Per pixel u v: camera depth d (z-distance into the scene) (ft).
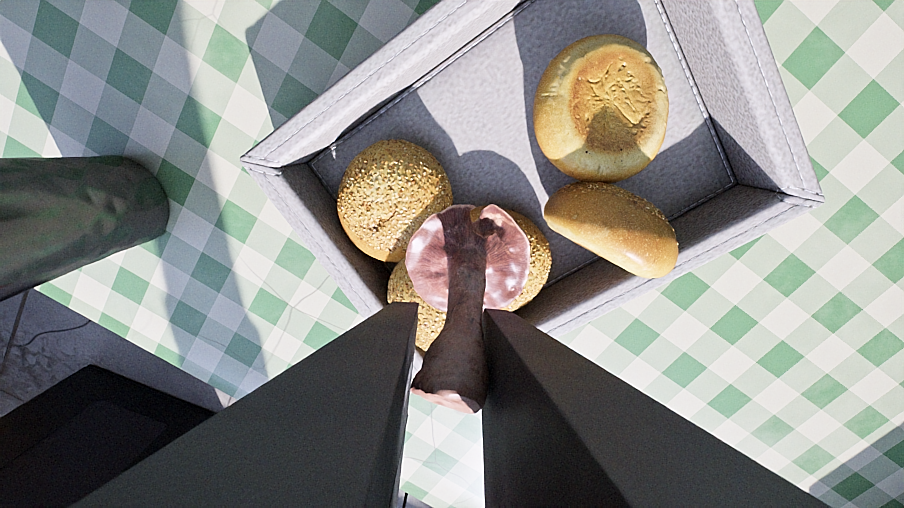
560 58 0.590
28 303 3.906
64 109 0.813
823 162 0.764
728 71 0.601
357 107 0.632
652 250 0.538
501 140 0.735
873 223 0.798
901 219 0.792
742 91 0.597
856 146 0.751
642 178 0.743
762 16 0.688
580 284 0.771
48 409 3.546
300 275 0.912
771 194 0.657
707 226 0.687
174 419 3.974
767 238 0.821
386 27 0.728
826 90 0.722
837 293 0.853
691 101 0.697
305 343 0.975
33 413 3.465
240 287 0.932
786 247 0.825
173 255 0.913
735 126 0.660
